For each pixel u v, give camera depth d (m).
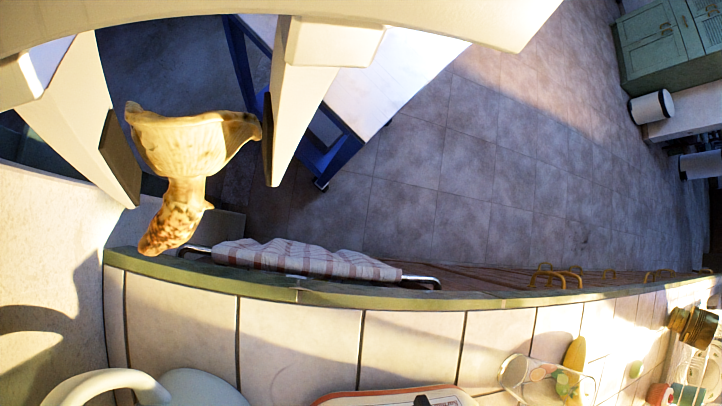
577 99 1.914
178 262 0.192
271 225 0.981
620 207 2.089
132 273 0.152
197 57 0.853
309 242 1.044
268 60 0.997
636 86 2.258
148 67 0.743
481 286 0.592
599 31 2.290
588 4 2.284
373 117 0.441
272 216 0.986
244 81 0.615
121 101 0.686
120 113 0.687
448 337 0.282
